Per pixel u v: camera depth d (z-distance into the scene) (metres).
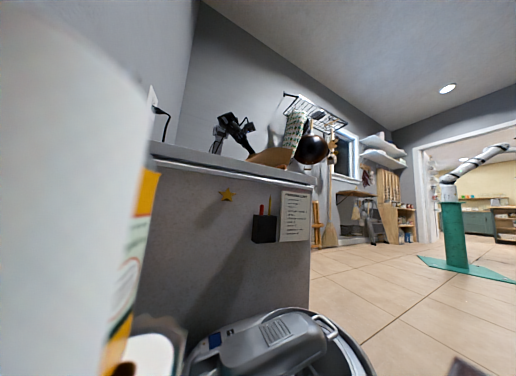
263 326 0.248
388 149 2.472
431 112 2.331
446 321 0.560
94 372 0.062
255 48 1.439
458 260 1.181
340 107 2.094
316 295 0.686
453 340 0.473
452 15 1.214
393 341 0.456
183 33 0.857
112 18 0.313
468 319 0.578
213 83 1.196
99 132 0.053
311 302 0.631
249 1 1.199
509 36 1.329
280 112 1.525
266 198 0.423
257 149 1.348
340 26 1.326
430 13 1.209
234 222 0.370
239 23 1.345
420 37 1.373
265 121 1.420
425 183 2.458
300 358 0.220
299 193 0.477
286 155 0.499
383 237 2.138
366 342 0.447
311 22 1.309
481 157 1.198
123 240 0.071
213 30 1.237
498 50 1.442
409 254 1.555
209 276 0.331
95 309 0.057
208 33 1.213
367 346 0.434
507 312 0.638
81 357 0.053
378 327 0.510
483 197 4.250
